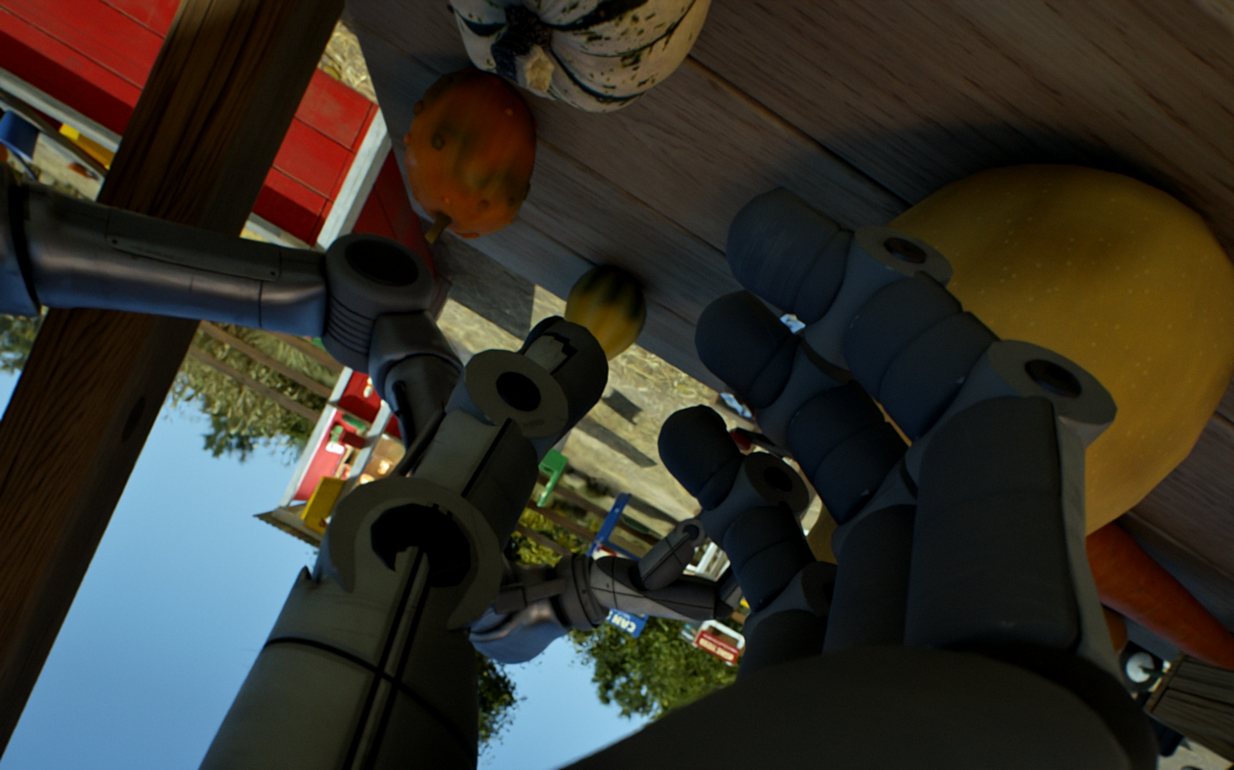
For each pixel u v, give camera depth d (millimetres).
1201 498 451
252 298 599
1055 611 55
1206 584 576
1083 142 256
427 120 398
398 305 622
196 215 721
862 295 96
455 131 393
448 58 417
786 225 99
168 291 577
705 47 306
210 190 720
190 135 708
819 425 113
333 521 79
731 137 353
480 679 15889
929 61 257
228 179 738
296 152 2168
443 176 404
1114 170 260
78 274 545
